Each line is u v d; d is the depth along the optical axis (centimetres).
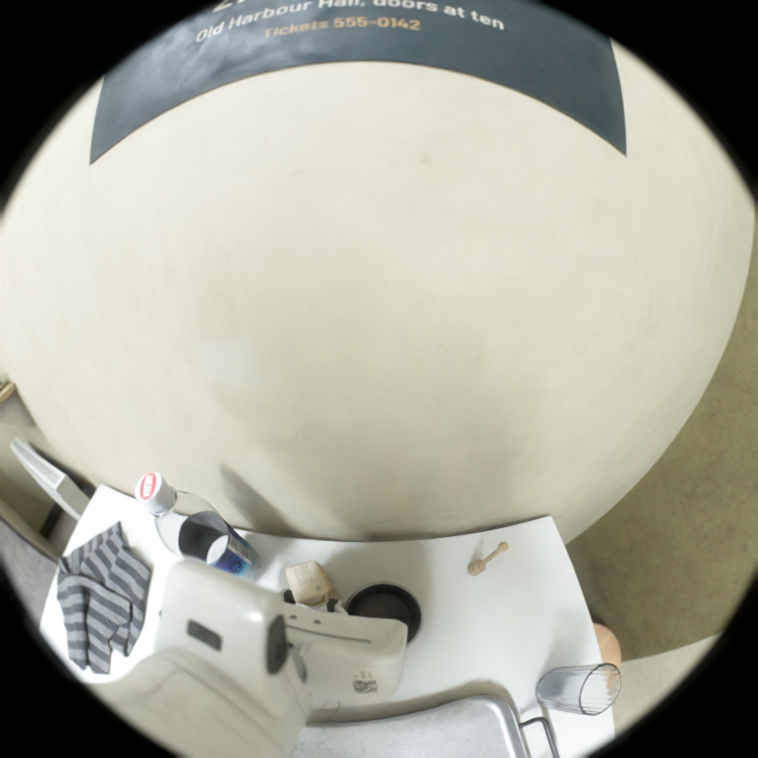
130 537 22.3
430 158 8.8
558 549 27.7
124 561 17.5
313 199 9.9
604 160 6.8
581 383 17.7
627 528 38.1
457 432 20.1
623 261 11.0
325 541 31.0
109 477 27.5
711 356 15.9
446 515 29.9
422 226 11.1
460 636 19.3
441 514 29.5
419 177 9.5
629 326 14.2
